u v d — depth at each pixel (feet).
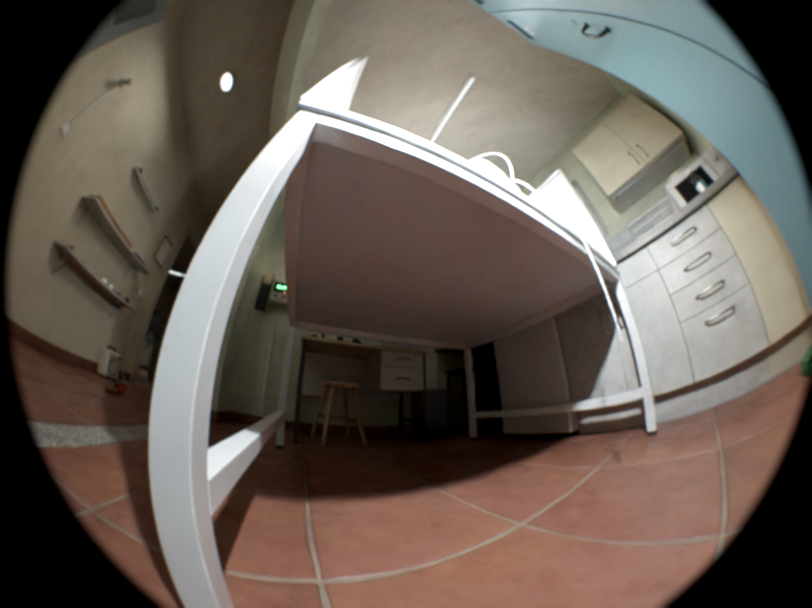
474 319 4.268
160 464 0.230
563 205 4.057
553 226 1.911
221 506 0.832
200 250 0.520
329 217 1.925
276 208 6.830
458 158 1.495
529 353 4.499
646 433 1.773
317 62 4.052
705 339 1.475
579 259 2.268
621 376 2.662
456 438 5.211
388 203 1.818
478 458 3.064
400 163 1.347
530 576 0.432
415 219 1.990
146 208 4.068
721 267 1.329
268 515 0.973
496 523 1.067
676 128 2.065
